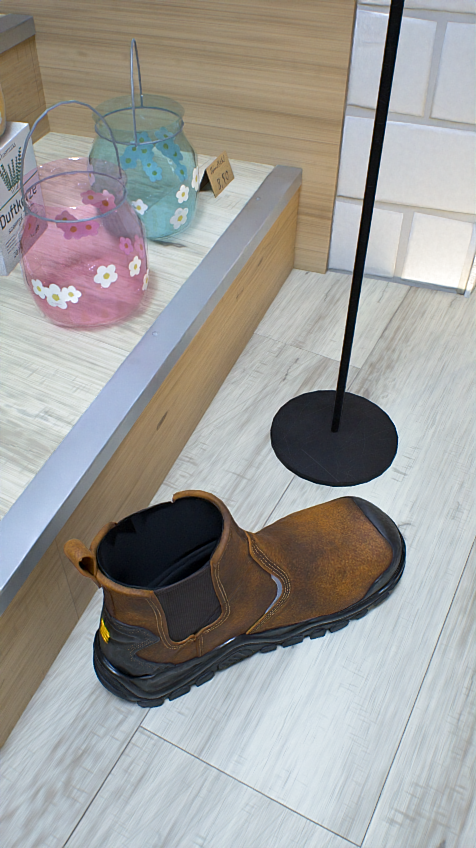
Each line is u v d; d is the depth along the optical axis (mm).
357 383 924
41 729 615
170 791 580
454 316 1023
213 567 529
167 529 585
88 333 738
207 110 974
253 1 860
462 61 842
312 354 963
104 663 592
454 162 927
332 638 676
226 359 908
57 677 648
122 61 964
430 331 999
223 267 819
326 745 607
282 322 1011
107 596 535
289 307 1035
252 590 598
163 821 564
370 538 658
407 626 685
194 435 859
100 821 564
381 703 632
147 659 578
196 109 979
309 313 1026
